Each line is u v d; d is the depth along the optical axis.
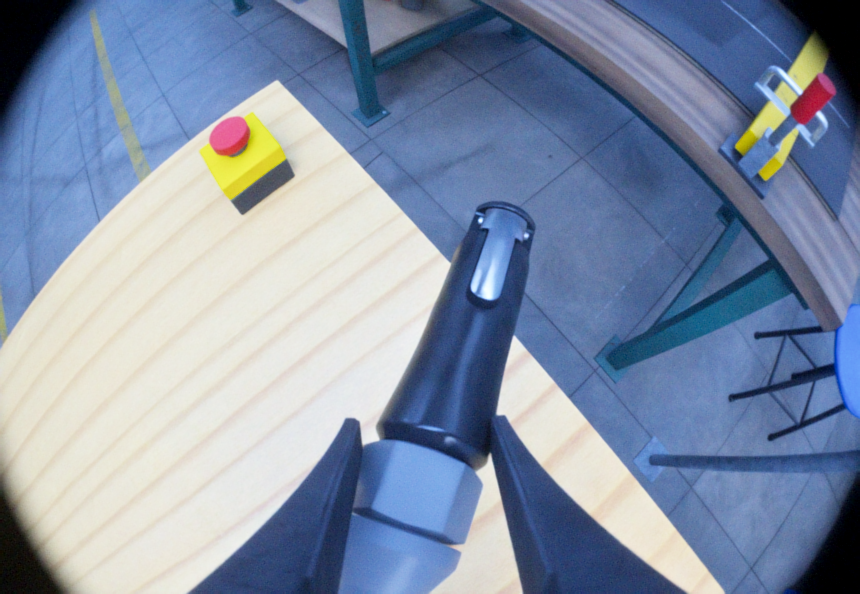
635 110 0.499
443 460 0.114
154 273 0.375
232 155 0.347
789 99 0.356
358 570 0.096
